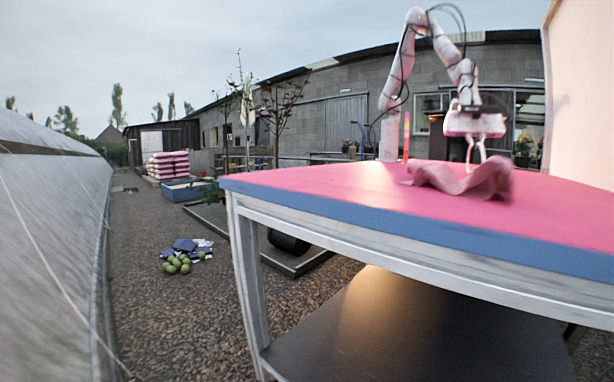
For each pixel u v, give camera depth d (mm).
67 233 901
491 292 150
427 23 631
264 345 563
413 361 482
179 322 865
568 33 500
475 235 151
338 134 5272
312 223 294
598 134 416
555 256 104
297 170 555
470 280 164
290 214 320
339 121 5163
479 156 3237
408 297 774
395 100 927
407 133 887
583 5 320
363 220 226
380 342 570
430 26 608
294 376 465
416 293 793
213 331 845
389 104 925
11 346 193
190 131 10761
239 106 8055
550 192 303
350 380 448
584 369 348
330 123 5357
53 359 292
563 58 609
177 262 1306
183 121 10332
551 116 856
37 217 667
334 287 1226
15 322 248
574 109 584
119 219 2255
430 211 194
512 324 519
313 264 1433
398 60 777
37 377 206
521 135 1993
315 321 678
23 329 260
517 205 209
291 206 301
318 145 5793
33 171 895
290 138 6454
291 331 631
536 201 229
